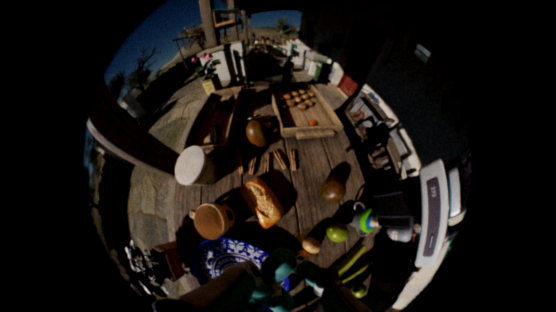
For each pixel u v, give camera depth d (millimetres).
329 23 887
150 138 183
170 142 1210
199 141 321
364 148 1269
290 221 241
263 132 268
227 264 165
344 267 148
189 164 188
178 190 246
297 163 311
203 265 148
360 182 290
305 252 182
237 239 185
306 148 335
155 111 1746
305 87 480
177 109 1617
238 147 325
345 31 741
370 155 1152
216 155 282
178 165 184
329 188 218
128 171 811
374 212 178
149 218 627
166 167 267
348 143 357
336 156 328
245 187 237
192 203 237
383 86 782
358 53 1038
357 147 1309
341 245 205
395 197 227
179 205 226
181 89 2179
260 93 467
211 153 275
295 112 397
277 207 221
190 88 2088
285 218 244
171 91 2293
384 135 892
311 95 451
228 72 788
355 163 321
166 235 618
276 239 219
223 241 194
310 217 246
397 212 195
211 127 350
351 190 278
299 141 345
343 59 1377
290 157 318
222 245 189
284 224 237
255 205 217
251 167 288
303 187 281
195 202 240
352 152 340
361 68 1207
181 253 153
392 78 560
